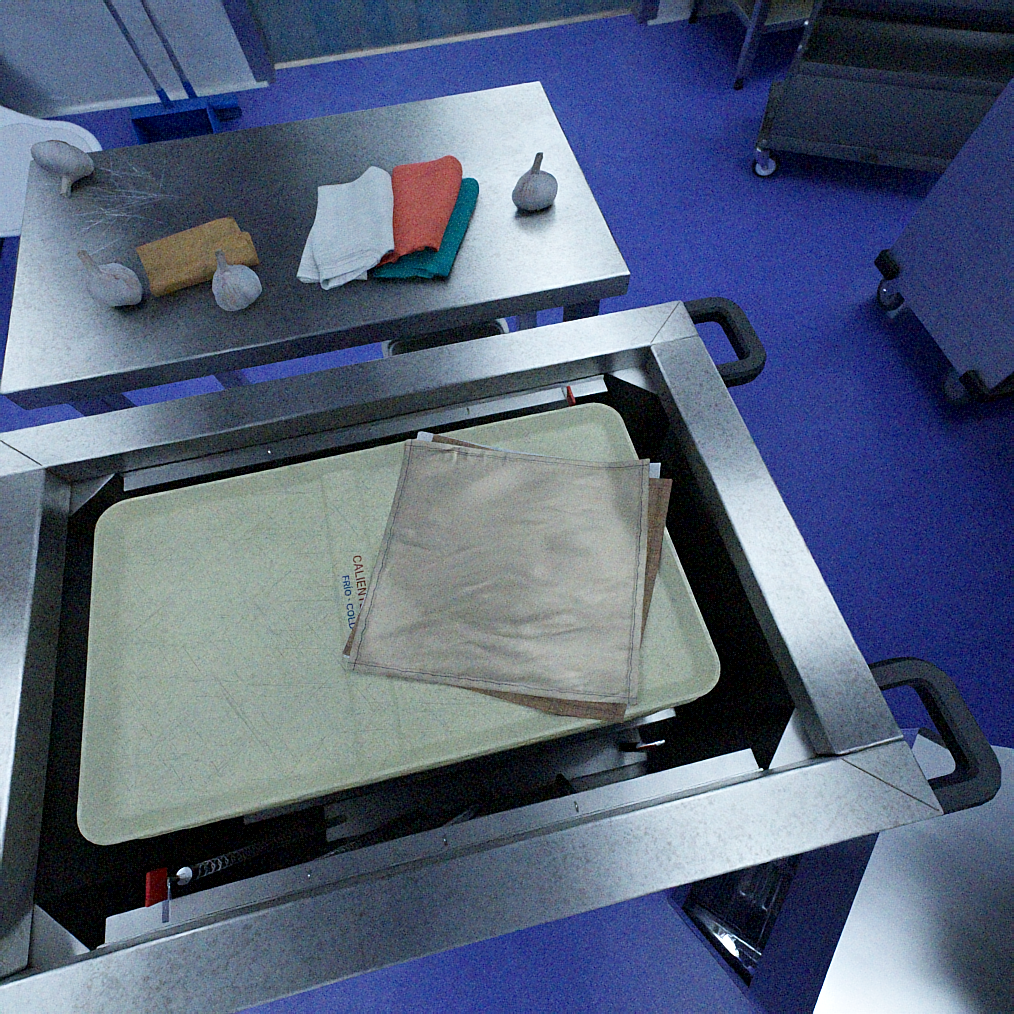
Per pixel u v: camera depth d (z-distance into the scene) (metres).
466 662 0.524
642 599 0.546
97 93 2.337
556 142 0.838
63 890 0.561
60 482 0.644
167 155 0.842
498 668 0.521
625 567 0.560
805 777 0.483
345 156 0.834
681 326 0.689
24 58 2.194
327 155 0.836
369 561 0.567
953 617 1.426
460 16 2.607
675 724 1.165
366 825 0.938
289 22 2.611
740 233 1.999
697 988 1.132
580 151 2.200
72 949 0.478
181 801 0.483
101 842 0.458
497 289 0.719
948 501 1.557
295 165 0.828
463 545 0.572
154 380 0.704
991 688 1.355
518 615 0.542
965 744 0.497
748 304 1.863
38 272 0.747
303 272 0.726
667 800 0.483
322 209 0.761
